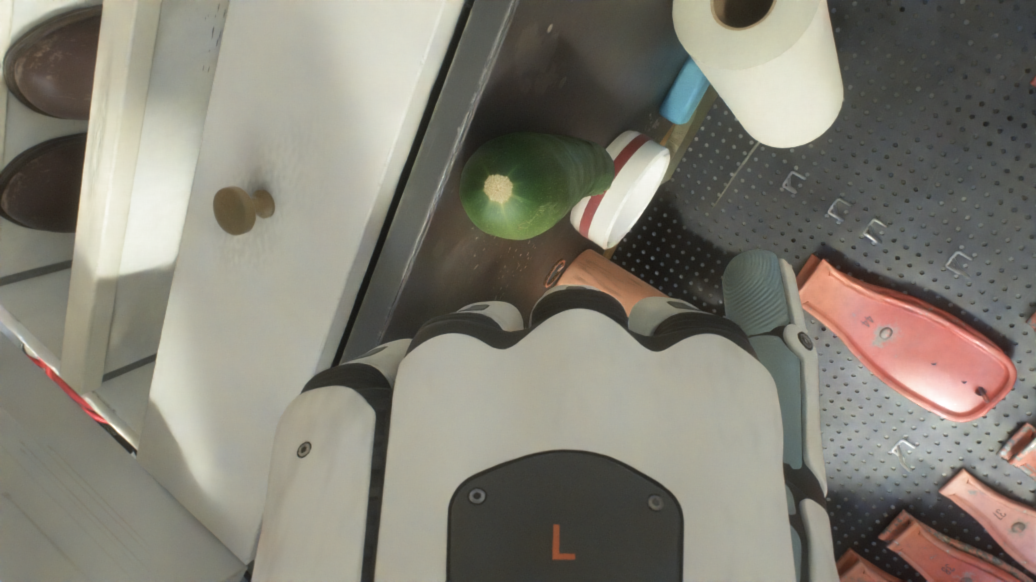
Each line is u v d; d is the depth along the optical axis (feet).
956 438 2.235
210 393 1.521
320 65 1.140
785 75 1.474
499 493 0.291
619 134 1.771
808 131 1.903
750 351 0.359
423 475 0.299
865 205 2.174
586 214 1.742
